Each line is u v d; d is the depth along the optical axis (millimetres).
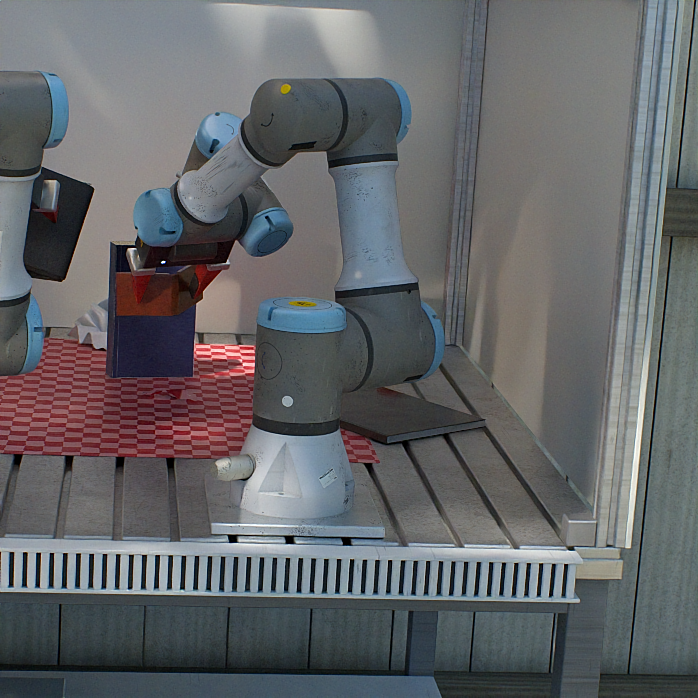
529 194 2314
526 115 2349
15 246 1789
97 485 1922
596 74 2000
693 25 2860
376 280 1879
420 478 2066
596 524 1814
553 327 2159
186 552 1738
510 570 1780
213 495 1871
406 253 2725
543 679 3039
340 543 1786
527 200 2325
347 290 1890
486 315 2563
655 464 3011
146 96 2632
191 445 2096
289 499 1807
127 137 2641
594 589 1837
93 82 2619
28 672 2742
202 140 2056
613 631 3068
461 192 2685
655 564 3050
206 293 2704
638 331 1773
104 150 2642
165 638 2985
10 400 2248
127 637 2977
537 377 2233
